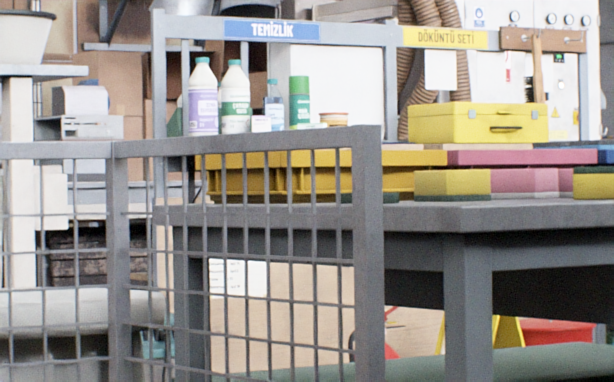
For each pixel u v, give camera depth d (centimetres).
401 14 732.4
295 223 206.2
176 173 934.7
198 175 942.9
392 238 193.4
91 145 227.2
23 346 247.9
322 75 528.6
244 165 202.8
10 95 409.1
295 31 520.5
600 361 320.4
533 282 216.6
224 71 975.9
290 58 522.2
